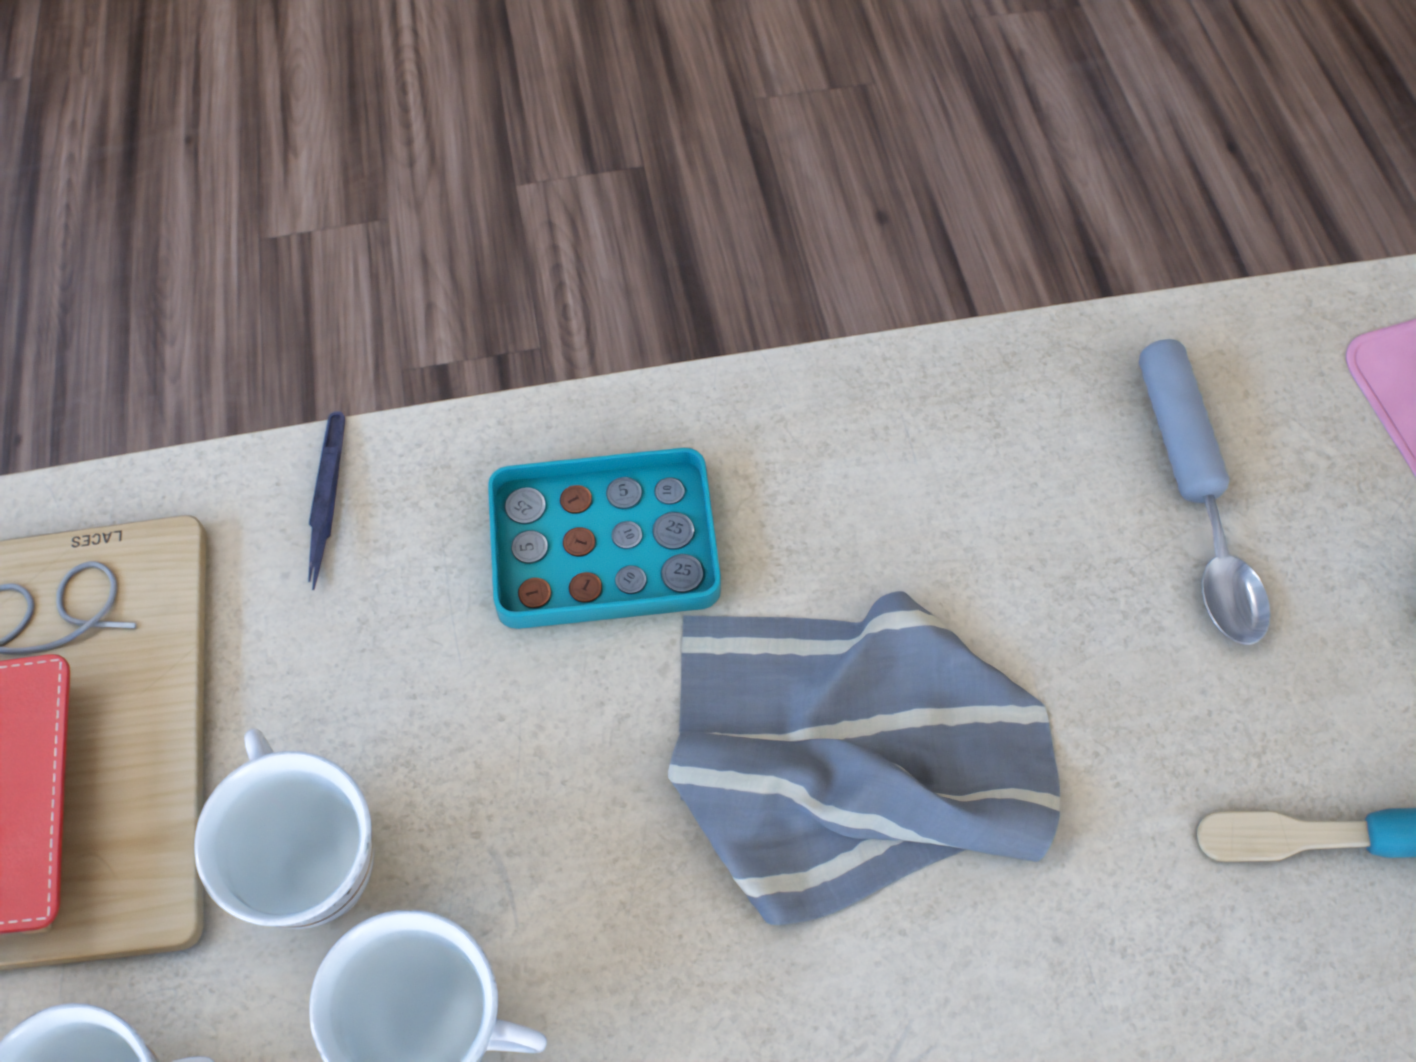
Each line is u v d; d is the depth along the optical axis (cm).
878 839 74.4
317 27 210.1
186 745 75.9
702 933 72.2
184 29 210.7
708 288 184.7
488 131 198.8
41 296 185.9
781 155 195.9
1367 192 192.6
